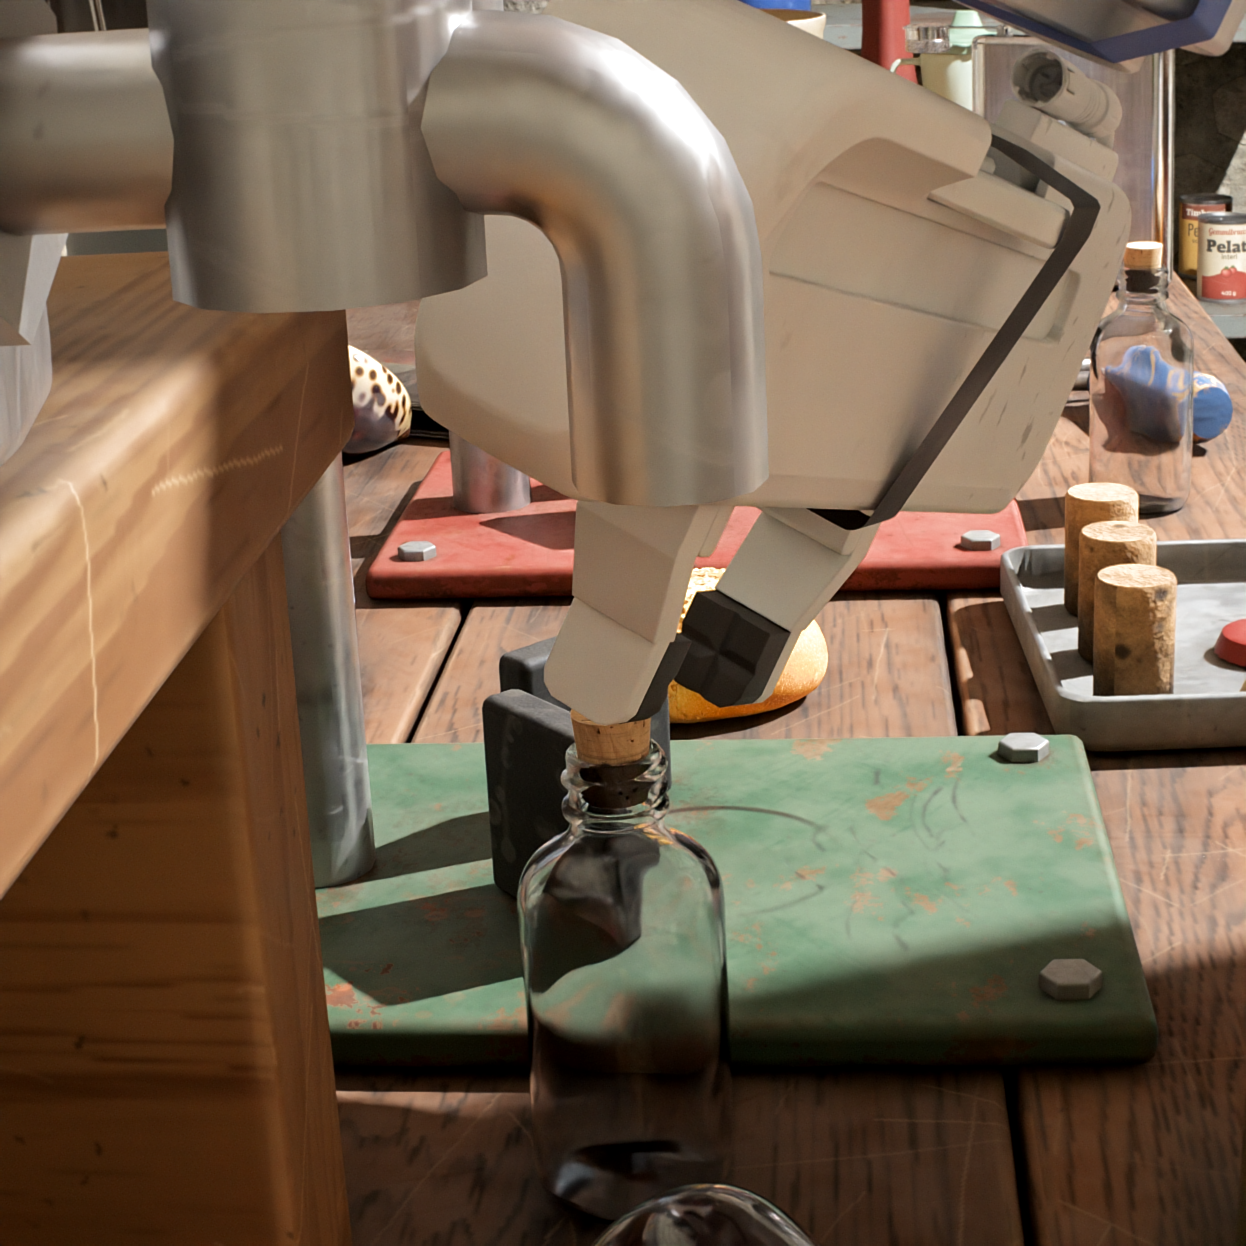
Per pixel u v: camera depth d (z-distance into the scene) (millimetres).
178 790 306
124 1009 317
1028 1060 498
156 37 165
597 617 407
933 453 432
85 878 311
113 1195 327
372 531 920
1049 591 798
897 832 593
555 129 164
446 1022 509
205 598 251
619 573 398
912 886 563
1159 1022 519
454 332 338
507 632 796
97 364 254
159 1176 326
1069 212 441
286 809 328
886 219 380
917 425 428
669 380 169
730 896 563
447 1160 479
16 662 192
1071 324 475
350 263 164
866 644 769
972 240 415
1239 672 716
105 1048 320
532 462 337
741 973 525
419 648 785
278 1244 328
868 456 415
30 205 170
